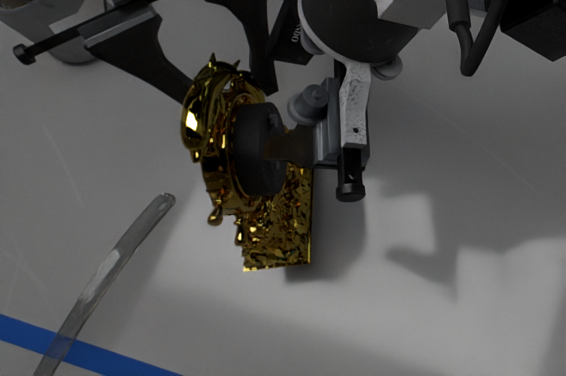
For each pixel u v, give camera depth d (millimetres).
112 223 515
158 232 513
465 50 219
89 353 474
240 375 471
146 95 562
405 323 489
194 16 597
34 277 496
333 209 524
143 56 387
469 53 215
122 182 529
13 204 519
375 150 546
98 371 469
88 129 547
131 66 385
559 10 277
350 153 288
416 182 536
